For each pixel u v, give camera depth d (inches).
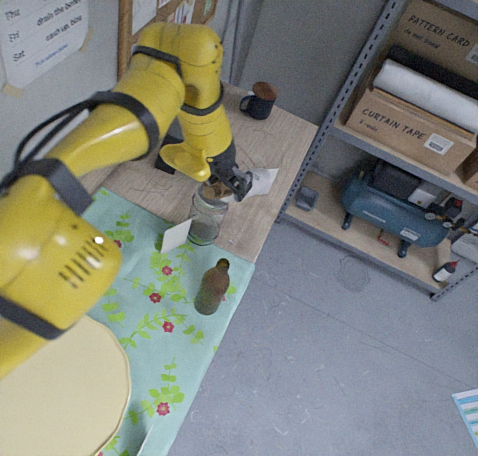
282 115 59.33
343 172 97.72
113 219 42.46
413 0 64.42
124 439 31.64
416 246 93.75
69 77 31.75
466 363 84.08
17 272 12.05
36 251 12.16
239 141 53.96
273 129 57.06
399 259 90.22
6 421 30.10
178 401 34.04
